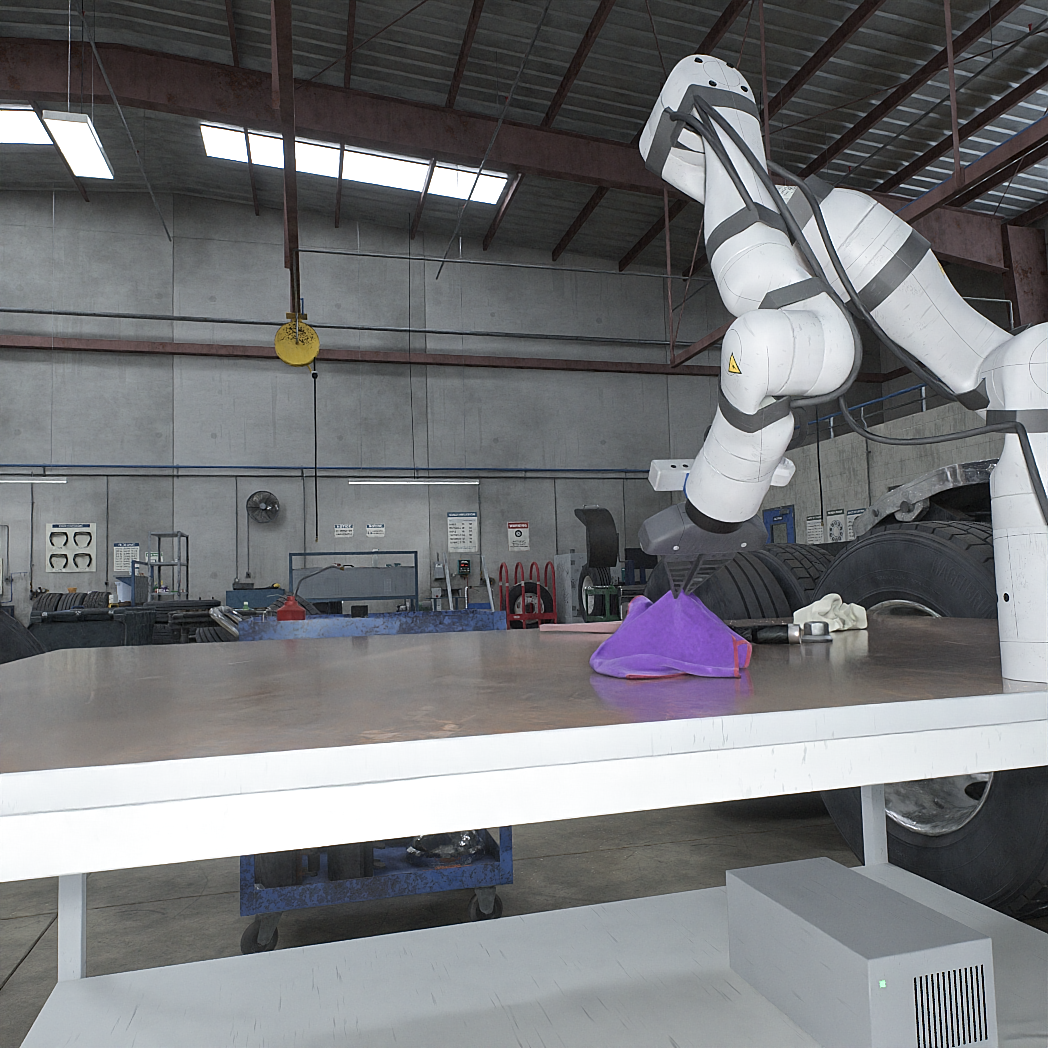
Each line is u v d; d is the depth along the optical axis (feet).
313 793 1.764
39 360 48.333
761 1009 4.566
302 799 1.757
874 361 62.814
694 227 52.336
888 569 7.120
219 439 50.536
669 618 3.053
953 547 6.469
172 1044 4.380
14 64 35.260
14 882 9.190
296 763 1.728
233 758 1.694
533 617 51.920
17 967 7.104
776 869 5.089
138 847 1.664
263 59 37.788
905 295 2.614
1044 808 5.650
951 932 4.126
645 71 37.314
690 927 5.673
